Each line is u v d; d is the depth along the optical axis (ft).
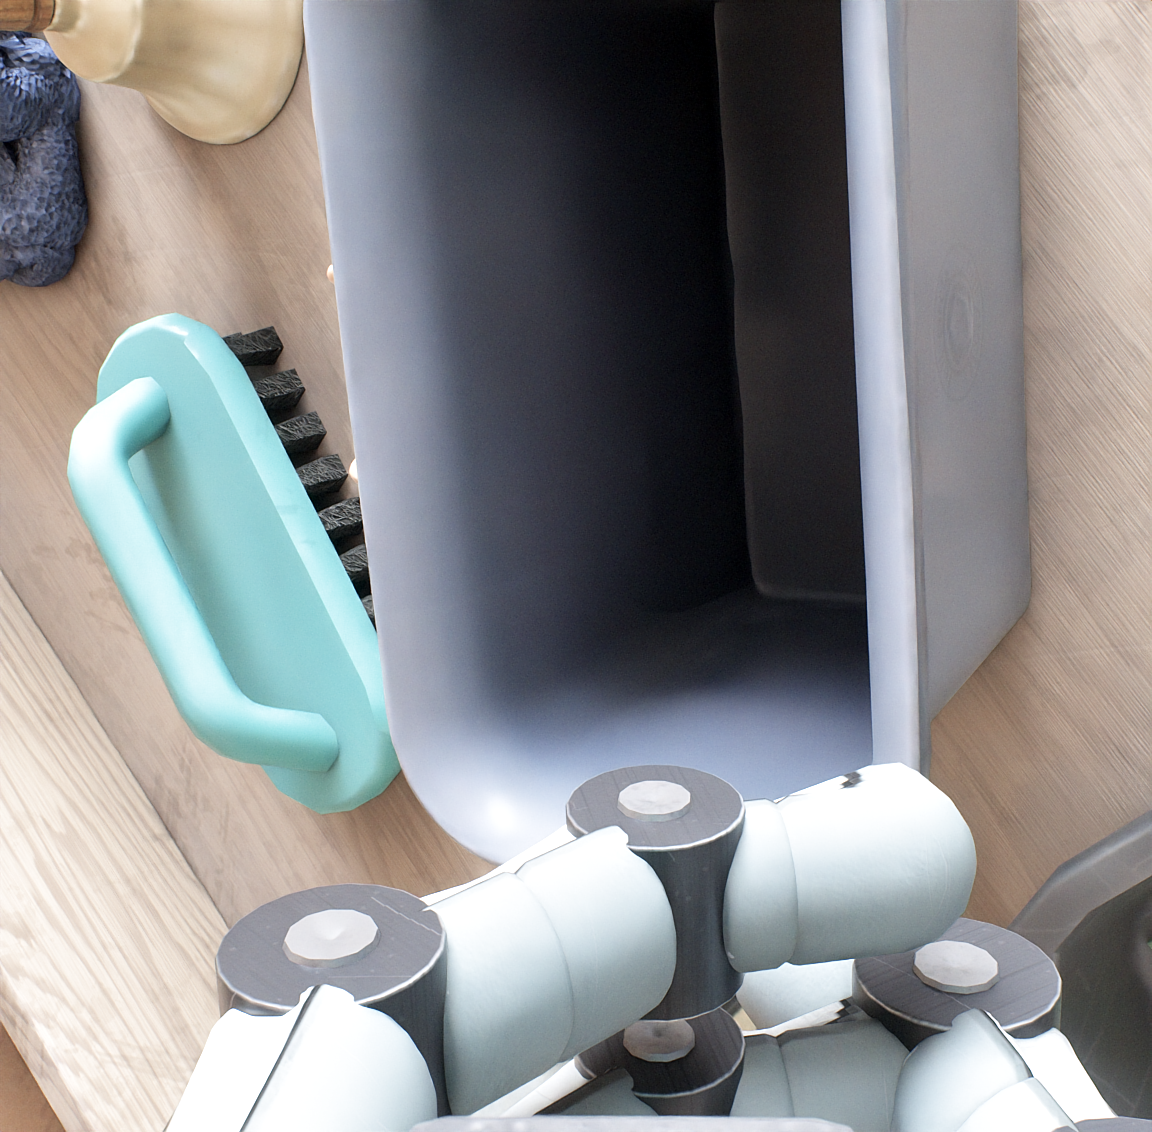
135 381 1.837
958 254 1.261
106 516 1.726
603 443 1.410
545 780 1.309
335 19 1.194
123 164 1.973
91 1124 1.931
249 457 1.783
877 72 0.973
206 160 1.900
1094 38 1.351
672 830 0.402
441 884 1.958
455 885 1.946
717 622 1.556
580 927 0.378
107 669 2.200
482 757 1.319
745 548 1.606
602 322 1.396
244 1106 0.313
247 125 1.830
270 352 1.891
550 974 0.370
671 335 1.480
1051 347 1.423
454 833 1.297
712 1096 0.419
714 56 1.511
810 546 1.575
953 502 1.282
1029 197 1.405
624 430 1.431
